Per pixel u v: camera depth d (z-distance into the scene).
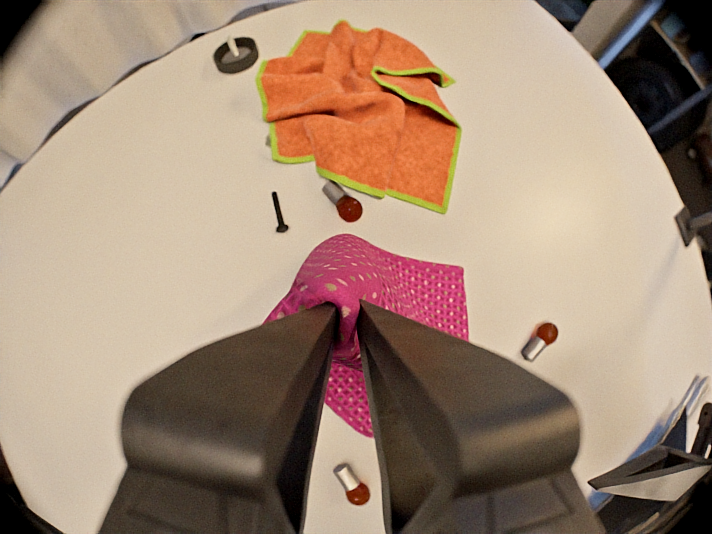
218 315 0.244
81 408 0.218
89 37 0.198
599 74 0.326
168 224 0.256
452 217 0.265
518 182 0.275
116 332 0.236
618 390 0.239
